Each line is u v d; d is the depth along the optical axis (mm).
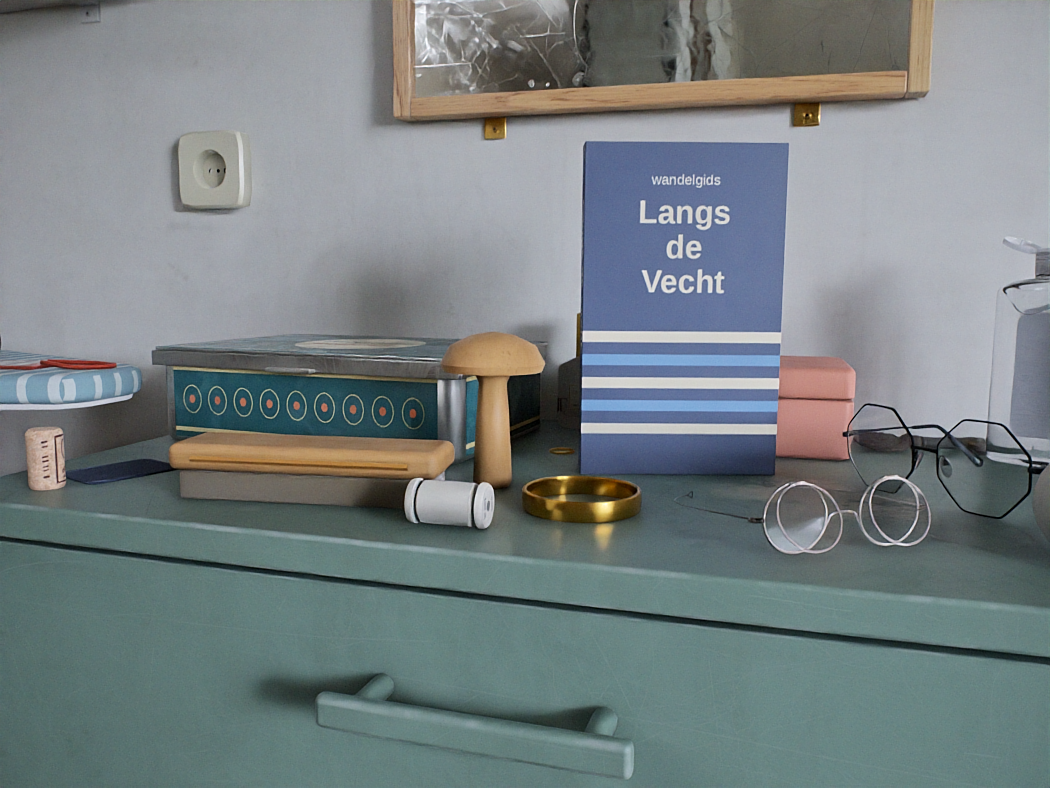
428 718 421
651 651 425
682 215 593
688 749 425
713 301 601
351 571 461
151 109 970
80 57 989
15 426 1086
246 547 479
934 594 382
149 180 982
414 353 663
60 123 1009
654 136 815
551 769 448
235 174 929
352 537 463
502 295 878
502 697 451
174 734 518
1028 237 734
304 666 485
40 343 1057
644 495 558
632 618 426
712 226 594
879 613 385
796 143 779
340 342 776
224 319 976
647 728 430
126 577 514
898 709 394
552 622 438
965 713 385
